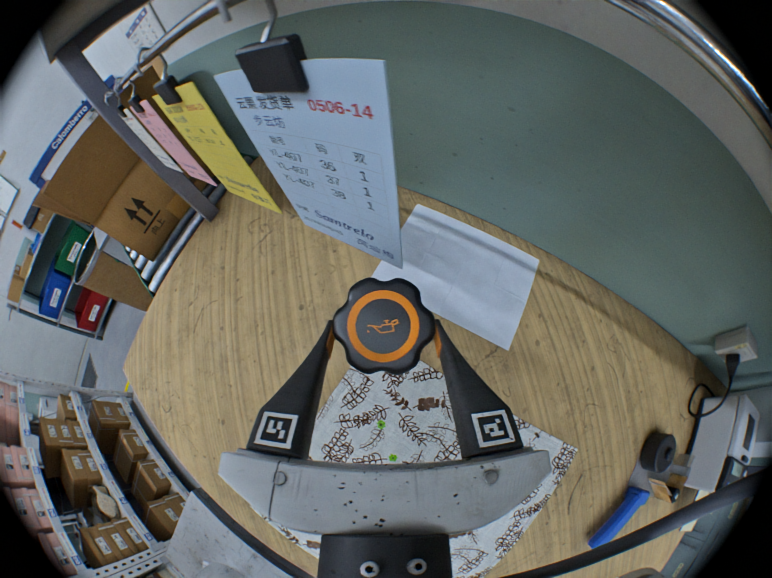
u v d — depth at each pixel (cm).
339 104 7.0
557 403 28.3
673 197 13.9
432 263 38.2
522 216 34.4
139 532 37.1
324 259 40.6
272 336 36.9
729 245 9.3
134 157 31.6
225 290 41.0
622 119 13.0
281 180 14.7
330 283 38.9
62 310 90.7
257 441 8.9
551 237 34.0
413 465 8.7
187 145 43.1
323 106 7.3
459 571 20.2
